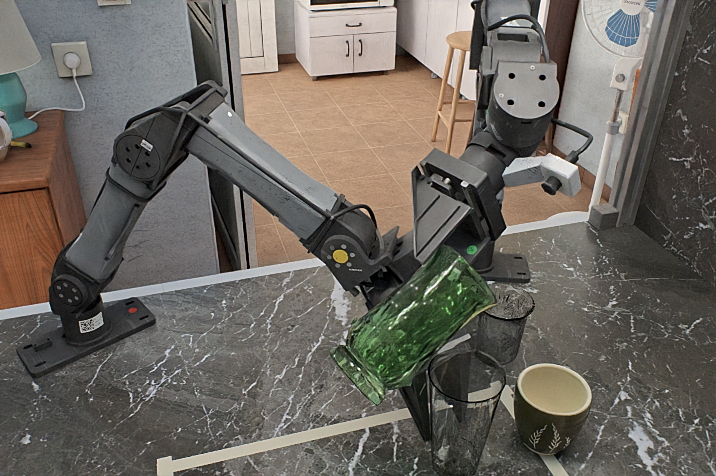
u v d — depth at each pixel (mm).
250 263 2328
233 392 870
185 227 2052
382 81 4560
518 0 846
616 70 2427
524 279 1083
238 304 1033
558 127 3396
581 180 3266
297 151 3546
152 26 1717
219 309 1022
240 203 2191
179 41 1757
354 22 4374
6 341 952
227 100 1994
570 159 636
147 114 706
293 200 724
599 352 944
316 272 1110
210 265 2151
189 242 2084
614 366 919
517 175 658
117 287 2091
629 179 1191
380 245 736
